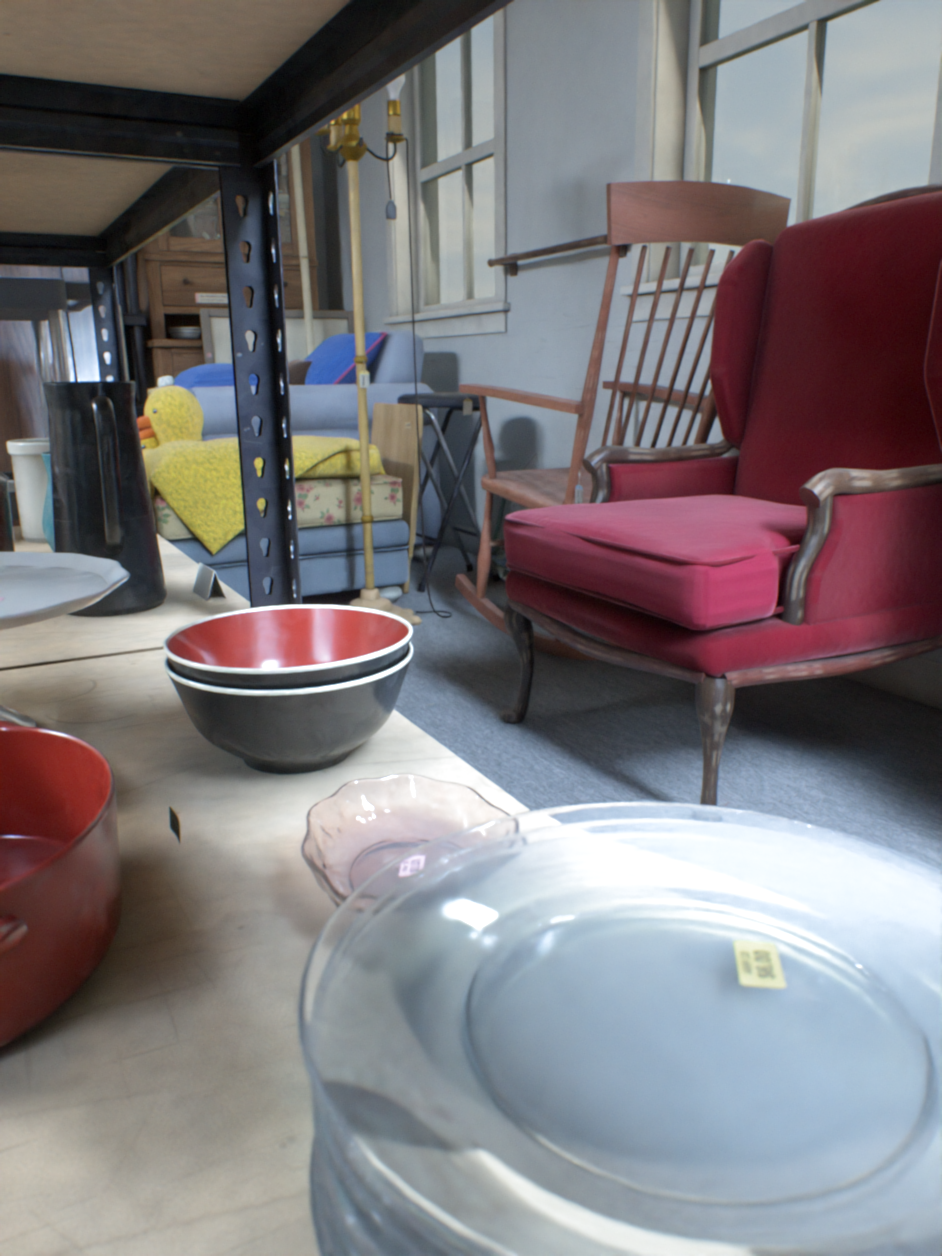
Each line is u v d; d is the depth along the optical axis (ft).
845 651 5.167
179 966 1.387
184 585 3.887
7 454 7.242
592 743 6.340
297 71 2.421
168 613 3.435
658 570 4.889
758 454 6.737
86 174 3.654
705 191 6.846
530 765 6.001
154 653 2.945
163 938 1.456
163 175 3.681
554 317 10.574
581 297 10.085
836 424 6.118
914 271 5.653
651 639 5.073
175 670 1.969
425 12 1.795
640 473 6.615
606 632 5.415
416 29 1.845
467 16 1.688
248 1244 0.943
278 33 2.163
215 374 11.453
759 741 6.337
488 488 8.856
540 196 10.508
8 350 7.252
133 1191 1.006
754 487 6.776
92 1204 0.991
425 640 8.815
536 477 9.047
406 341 12.024
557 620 5.981
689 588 4.711
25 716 2.323
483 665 8.046
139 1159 1.047
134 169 3.576
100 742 2.237
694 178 8.878
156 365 14.246
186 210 3.660
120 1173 1.029
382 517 9.886
